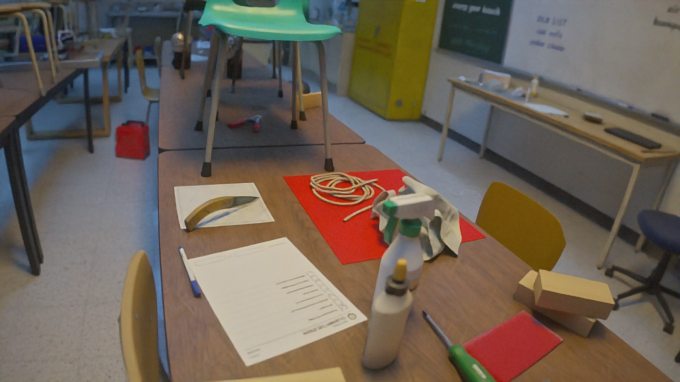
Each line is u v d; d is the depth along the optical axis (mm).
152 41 6787
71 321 1368
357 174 1215
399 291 509
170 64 2628
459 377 541
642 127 2373
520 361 570
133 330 499
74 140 3091
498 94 2951
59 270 1626
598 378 531
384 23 4590
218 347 549
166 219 855
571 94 2913
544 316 678
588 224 2706
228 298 652
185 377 488
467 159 3758
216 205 867
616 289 1959
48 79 1964
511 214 1212
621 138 2176
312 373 508
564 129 2382
